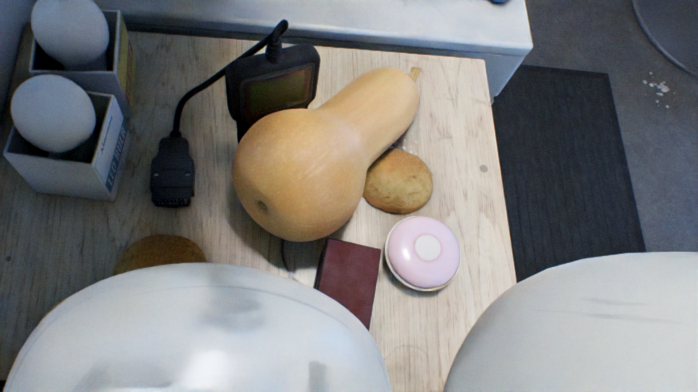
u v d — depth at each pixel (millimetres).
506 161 1646
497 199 590
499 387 71
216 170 549
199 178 542
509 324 77
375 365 106
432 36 685
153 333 89
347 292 472
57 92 424
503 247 570
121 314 92
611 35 1920
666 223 1666
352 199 468
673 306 65
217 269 109
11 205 502
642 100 1833
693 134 1815
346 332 104
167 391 85
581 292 74
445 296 539
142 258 477
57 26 450
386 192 545
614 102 1809
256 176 447
